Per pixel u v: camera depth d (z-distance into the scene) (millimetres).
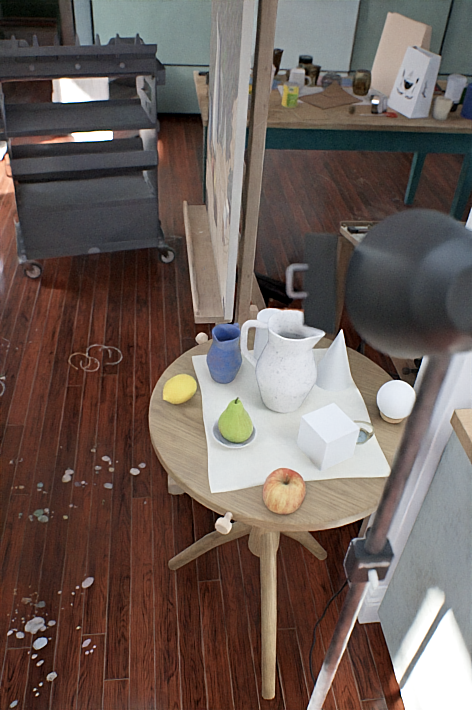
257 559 1931
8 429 2286
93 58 2476
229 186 1374
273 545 1541
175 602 1804
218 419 1247
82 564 1880
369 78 3156
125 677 1629
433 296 497
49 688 1594
